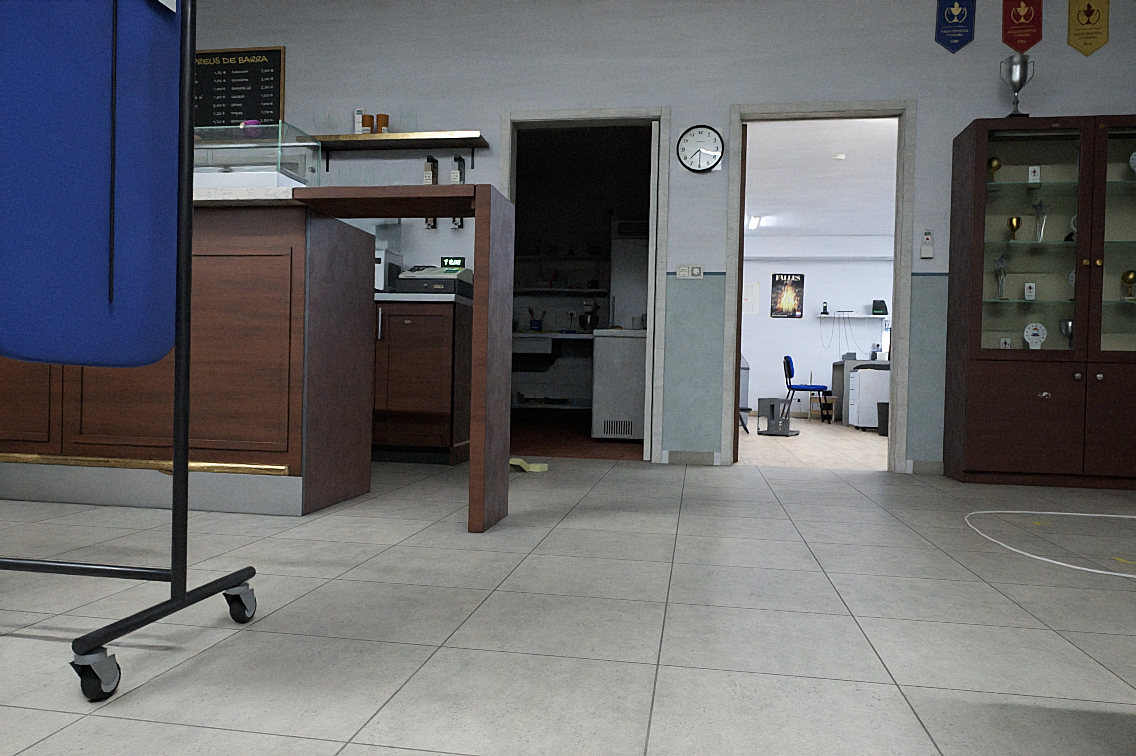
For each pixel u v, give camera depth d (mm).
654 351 4760
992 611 1821
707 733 1162
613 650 1502
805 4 4596
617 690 1312
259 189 2676
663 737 1146
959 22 4454
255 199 2681
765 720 1211
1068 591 2015
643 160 7887
